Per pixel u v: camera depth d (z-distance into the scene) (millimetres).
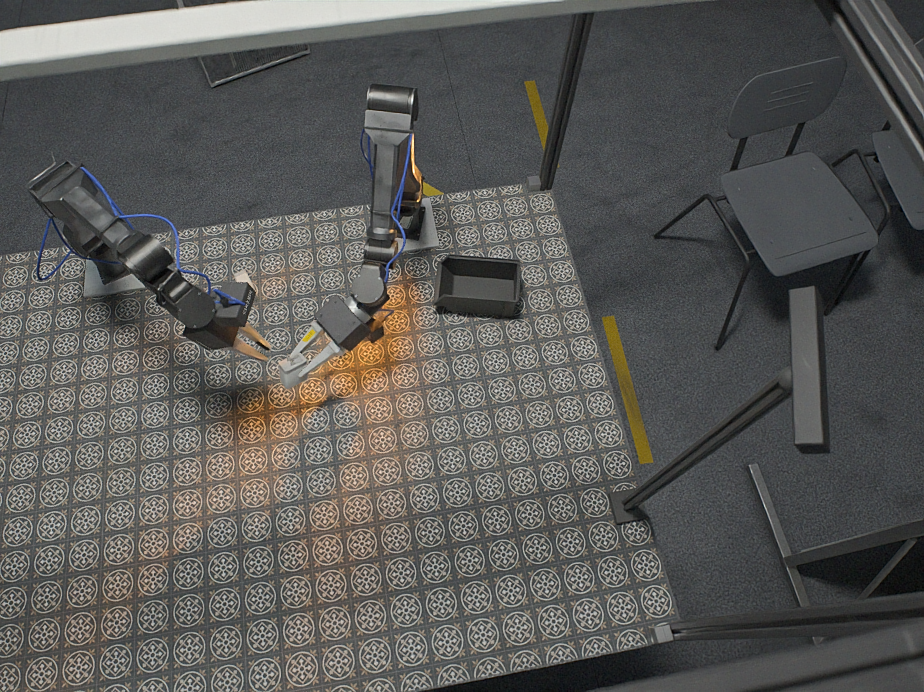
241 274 1427
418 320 1437
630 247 2587
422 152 2784
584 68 3010
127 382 1367
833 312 2471
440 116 2873
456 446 1316
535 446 1317
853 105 2935
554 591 1199
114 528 1238
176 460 1297
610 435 1329
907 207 2132
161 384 1366
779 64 3040
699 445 888
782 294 2503
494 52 3048
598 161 2773
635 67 3017
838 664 314
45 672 1130
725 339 2417
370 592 1195
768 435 2259
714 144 2822
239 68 2938
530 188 1578
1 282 1468
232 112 2872
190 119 2853
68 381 1367
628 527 1250
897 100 500
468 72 2990
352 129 2835
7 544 1223
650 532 1246
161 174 2721
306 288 1469
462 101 2912
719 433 831
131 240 975
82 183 1057
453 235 1534
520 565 1218
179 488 1273
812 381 615
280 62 2975
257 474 1287
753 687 309
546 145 1475
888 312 2474
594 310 2464
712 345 2406
